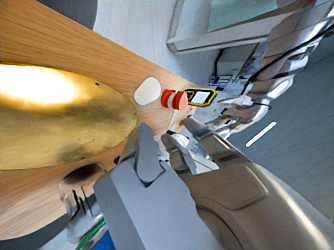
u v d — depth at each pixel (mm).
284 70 145
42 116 65
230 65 2476
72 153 97
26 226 118
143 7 630
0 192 81
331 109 1304
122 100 110
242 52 2147
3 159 62
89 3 140
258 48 2184
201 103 226
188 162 96
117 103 107
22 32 52
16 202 95
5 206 90
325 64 1941
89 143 107
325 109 1376
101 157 157
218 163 71
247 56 2116
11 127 57
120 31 605
